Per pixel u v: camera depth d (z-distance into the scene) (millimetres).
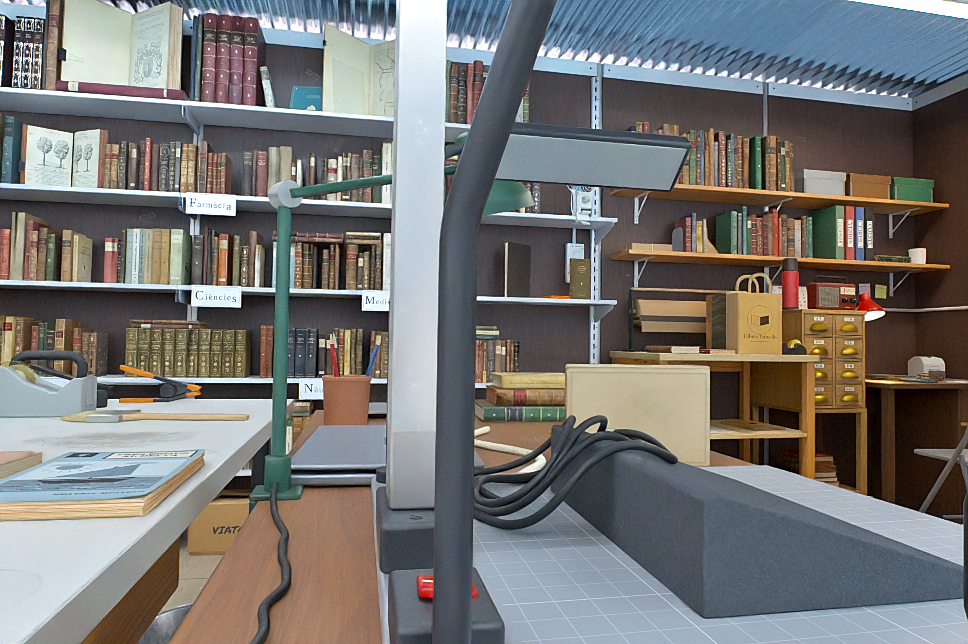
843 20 2863
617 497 417
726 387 3337
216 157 2677
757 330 2790
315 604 365
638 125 3054
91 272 2759
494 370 2877
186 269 2714
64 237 2531
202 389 2832
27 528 370
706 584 307
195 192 2664
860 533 361
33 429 760
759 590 312
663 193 3178
